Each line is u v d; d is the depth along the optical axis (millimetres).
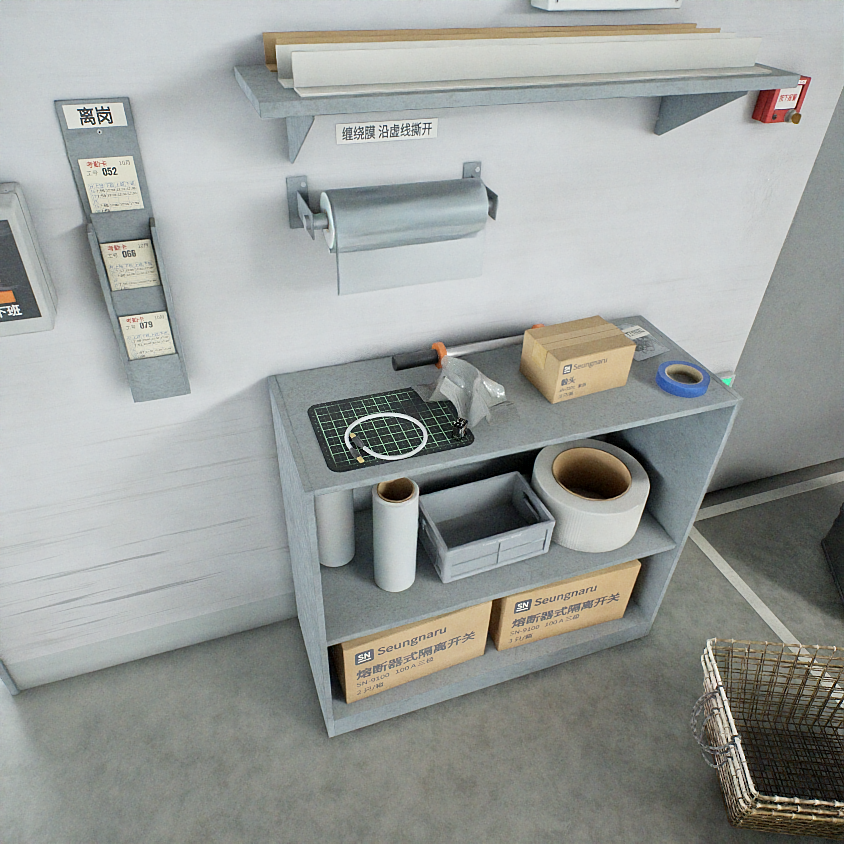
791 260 1928
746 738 1743
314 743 1734
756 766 1720
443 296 1534
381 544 1532
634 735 1775
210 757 1699
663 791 1665
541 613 1821
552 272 1598
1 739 1720
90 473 1496
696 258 1725
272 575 1893
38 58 1030
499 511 1837
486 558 1660
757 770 1642
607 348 1419
